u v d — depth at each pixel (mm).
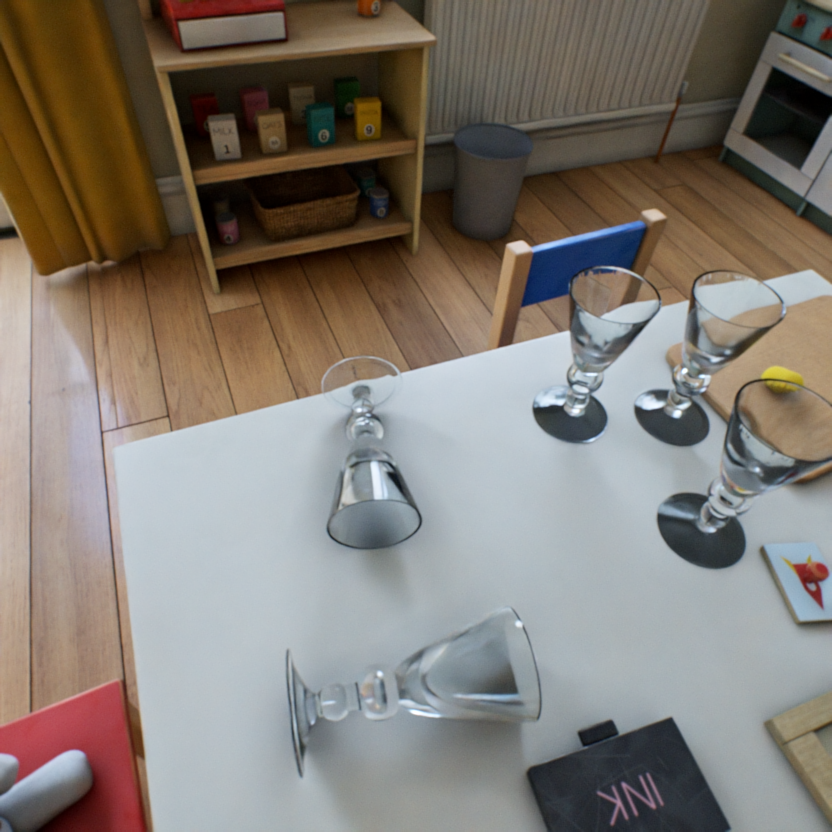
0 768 538
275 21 1210
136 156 1447
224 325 1500
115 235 1546
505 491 559
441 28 1525
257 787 397
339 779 402
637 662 462
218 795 393
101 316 1501
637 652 467
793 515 556
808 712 432
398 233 1667
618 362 679
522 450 591
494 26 1573
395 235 1668
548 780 392
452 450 587
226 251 1567
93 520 1131
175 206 1679
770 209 1998
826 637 482
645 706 442
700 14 1774
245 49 1212
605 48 1735
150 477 551
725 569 517
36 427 1267
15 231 1755
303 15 1362
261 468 563
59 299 1536
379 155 1477
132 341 1448
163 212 1623
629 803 385
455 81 1648
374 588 491
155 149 1569
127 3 1326
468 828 388
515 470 575
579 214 1917
